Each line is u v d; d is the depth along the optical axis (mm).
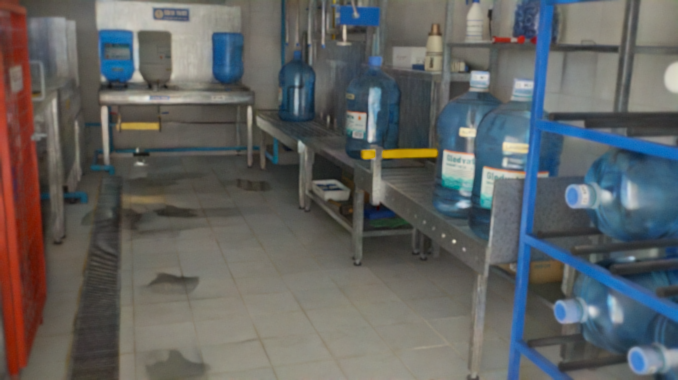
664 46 2011
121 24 5406
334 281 2872
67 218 3734
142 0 5434
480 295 1987
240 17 5681
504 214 1915
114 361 2114
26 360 1857
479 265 1964
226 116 5849
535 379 2074
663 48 1996
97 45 5405
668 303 1414
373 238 3516
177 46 5576
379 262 3135
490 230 1919
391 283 2866
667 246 1799
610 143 1552
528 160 1875
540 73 1810
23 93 2185
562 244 2002
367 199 3699
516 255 1959
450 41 3009
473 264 1999
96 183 4630
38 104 2510
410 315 2535
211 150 5762
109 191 4406
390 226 3231
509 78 3049
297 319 2470
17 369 1848
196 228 3608
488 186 2012
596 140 1598
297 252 3249
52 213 3223
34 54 3879
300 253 3235
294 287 2789
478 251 1966
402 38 4208
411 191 2674
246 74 5822
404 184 2758
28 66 2150
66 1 5266
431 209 2398
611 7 2391
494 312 2586
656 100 2205
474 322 2008
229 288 2757
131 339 2270
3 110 1699
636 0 1895
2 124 1705
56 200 3225
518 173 1957
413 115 3277
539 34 1800
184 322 2417
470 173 2222
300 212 4007
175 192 4429
